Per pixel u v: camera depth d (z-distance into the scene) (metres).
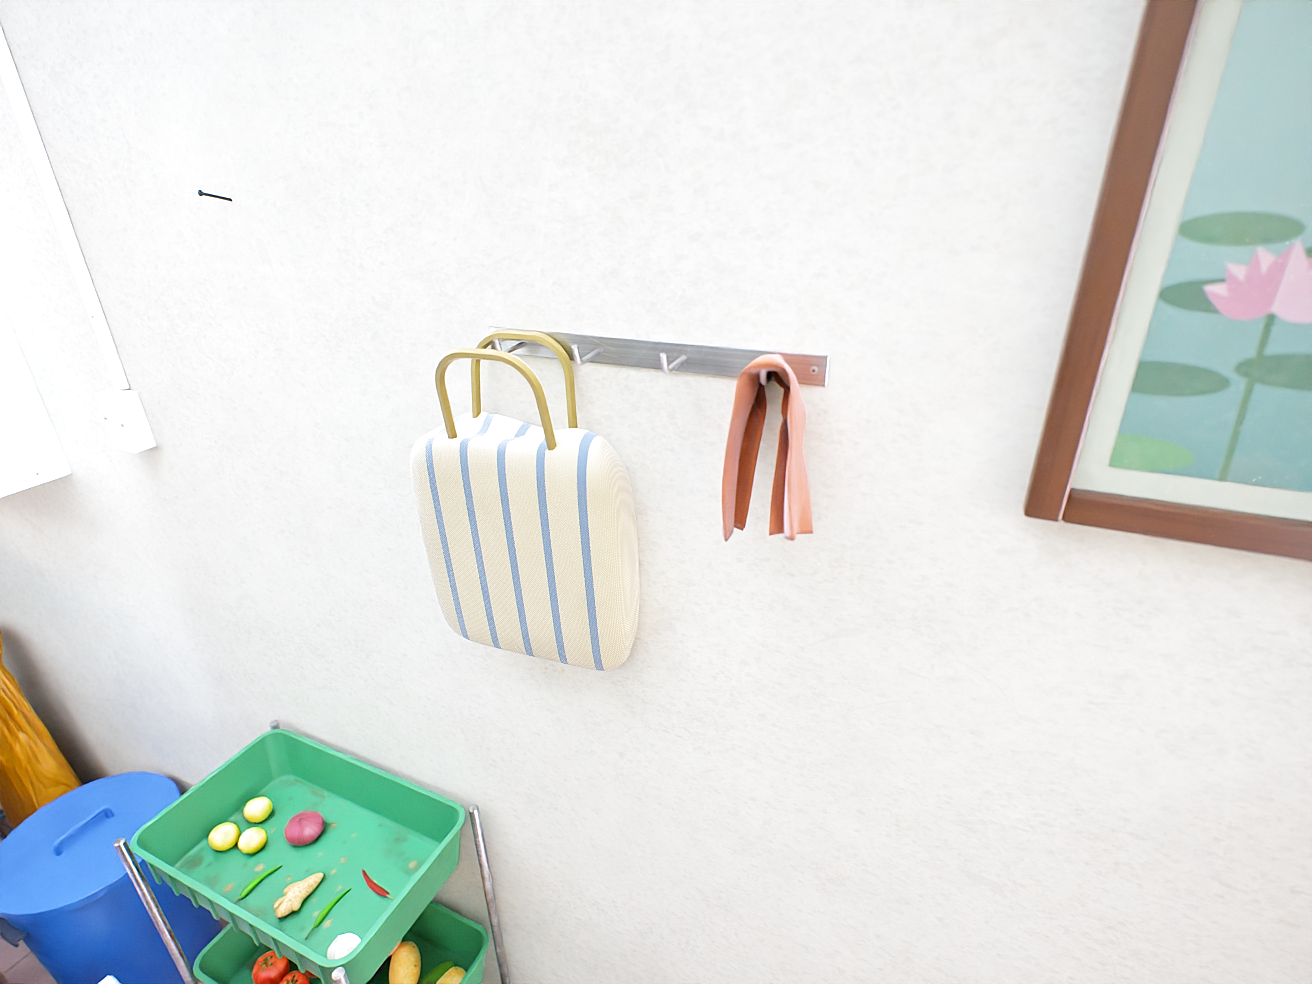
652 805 0.930
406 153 0.684
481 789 1.096
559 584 0.733
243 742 1.409
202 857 1.128
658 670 0.823
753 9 0.509
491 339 0.709
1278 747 0.559
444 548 0.774
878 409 0.587
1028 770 0.665
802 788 0.801
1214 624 0.543
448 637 0.973
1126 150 0.434
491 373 0.750
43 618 1.606
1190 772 0.598
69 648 1.612
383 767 1.202
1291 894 0.604
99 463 1.199
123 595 1.372
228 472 1.042
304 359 0.869
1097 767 0.633
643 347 0.656
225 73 0.741
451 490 0.730
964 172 0.494
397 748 1.156
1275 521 0.481
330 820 1.188
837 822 0.799
